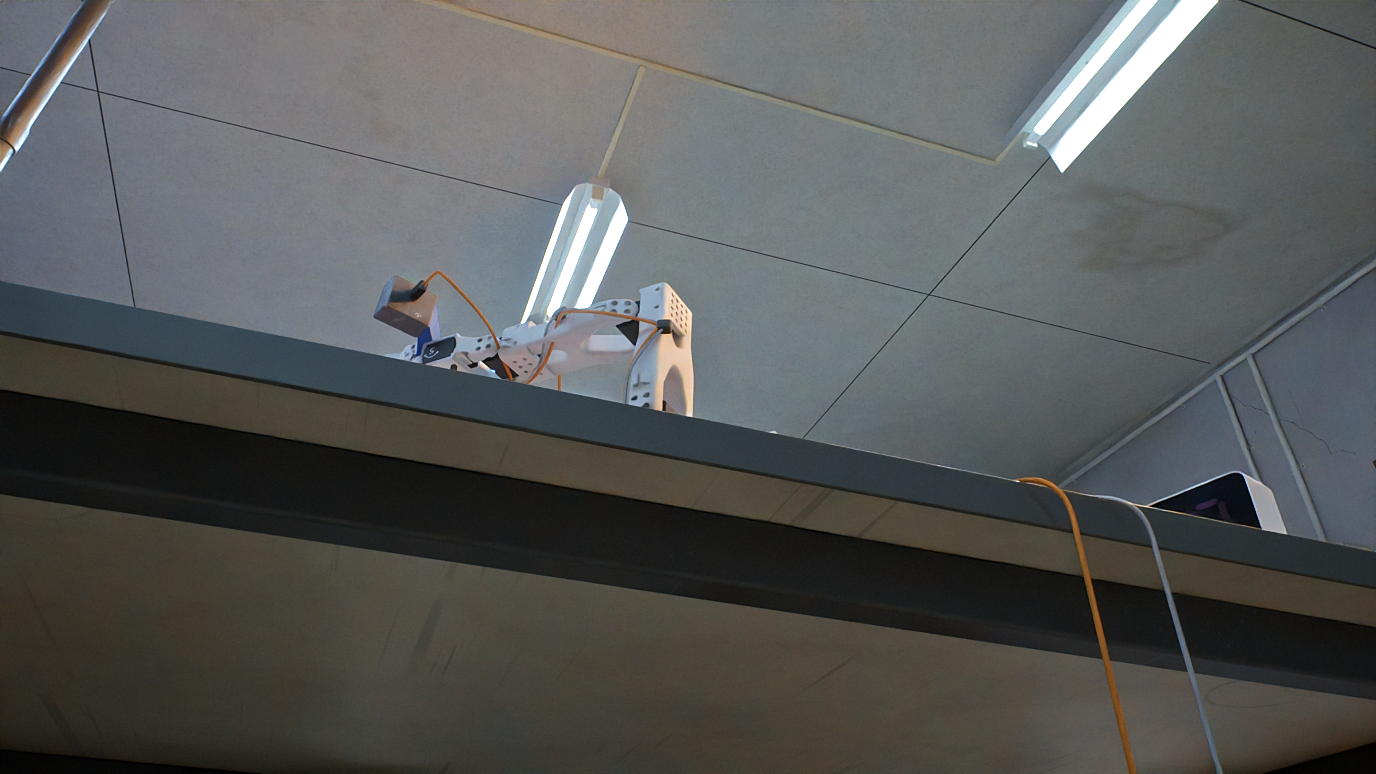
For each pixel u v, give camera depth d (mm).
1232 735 791
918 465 491
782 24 2439
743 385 3735
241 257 3199
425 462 458
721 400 3823
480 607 603
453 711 785
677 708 765
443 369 434
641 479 466
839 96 2616
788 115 2672
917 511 487
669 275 3224
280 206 3002
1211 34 2436
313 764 938
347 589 584
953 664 668
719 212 2981
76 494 409
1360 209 2912
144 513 422
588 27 2459
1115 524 511
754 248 3109
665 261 3169
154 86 2639
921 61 2520
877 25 2436
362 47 2522
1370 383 2954
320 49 2530
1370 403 2940
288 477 431
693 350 3560
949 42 2471
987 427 3940
